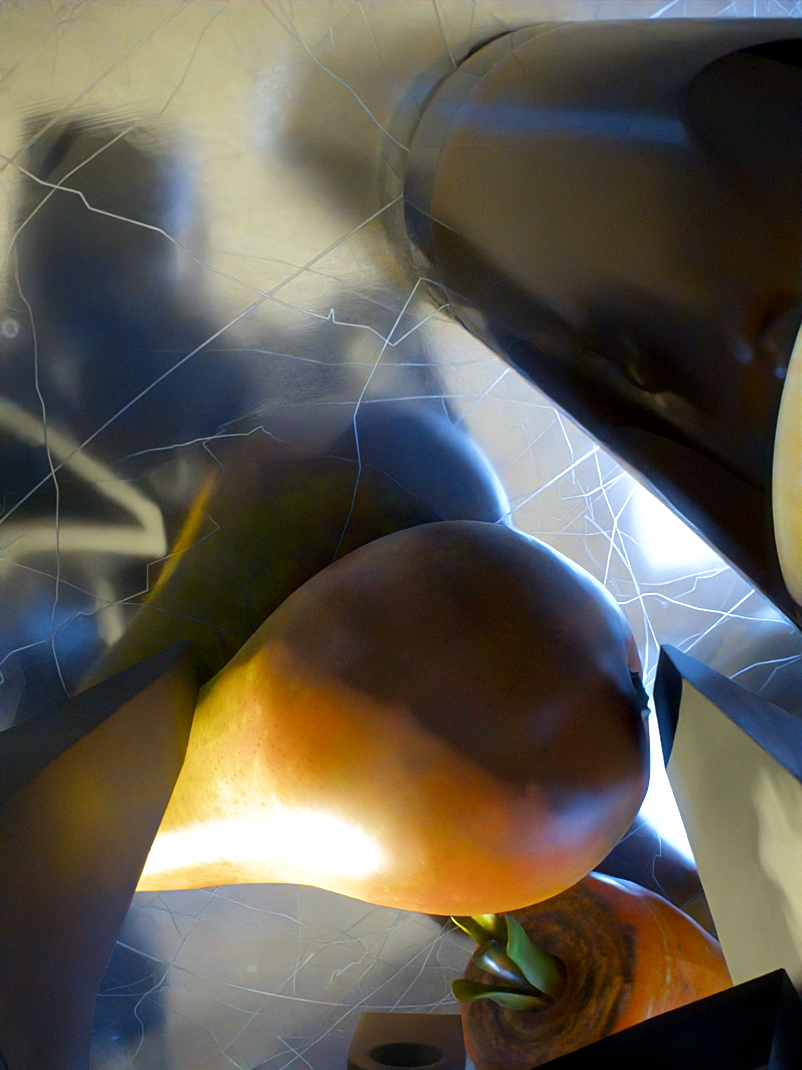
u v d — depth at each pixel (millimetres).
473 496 198
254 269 166
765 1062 102
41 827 118
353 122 157
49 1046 123
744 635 234
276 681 158
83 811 129
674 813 259
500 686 145
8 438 170
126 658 197
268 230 163
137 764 145
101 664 197
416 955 263
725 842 135
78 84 144
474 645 147
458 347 182
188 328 168
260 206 161
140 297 164
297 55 149
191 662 168
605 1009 214
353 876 156
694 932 233
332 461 187
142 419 174
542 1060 218
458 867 150
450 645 147
